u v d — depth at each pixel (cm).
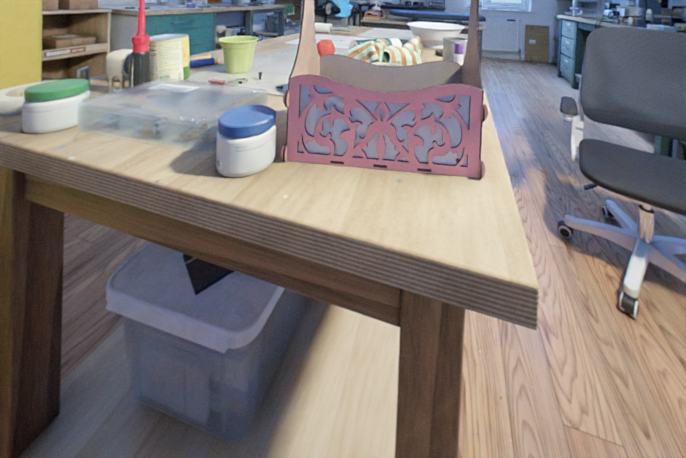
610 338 92.6
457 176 35.3
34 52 80.4
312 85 36.6
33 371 51.3
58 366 54.6
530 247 125.6
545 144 216.9
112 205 43.7
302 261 35.4
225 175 33.4
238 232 29.1
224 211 29.6
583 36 361.9
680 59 131.7
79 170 35.1
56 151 37.1
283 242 27.8
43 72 200.3
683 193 99.9
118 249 116.6
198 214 30.4
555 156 200.6
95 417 54.9
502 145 212.8
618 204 155.0
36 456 50.1
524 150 207.0
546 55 505.3
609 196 161.1
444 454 29.9
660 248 113.6
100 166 34.4
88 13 206.3
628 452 69.1
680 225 141.9
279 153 38.7
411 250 24.8
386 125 36.0
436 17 296.2
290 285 35.8
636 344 91.3
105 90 59.0
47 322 52.8
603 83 141.9
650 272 116.1
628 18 283.2
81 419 54.5
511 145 213.3
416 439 30.6
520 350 88.4
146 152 37.7
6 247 48.5
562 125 251.7
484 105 34.7
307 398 58.6
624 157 122.1
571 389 80.0
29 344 50.7
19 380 49.7
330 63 49.8
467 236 26.5
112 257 113.1
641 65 137.7
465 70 44.9
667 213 149.7
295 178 33.7
